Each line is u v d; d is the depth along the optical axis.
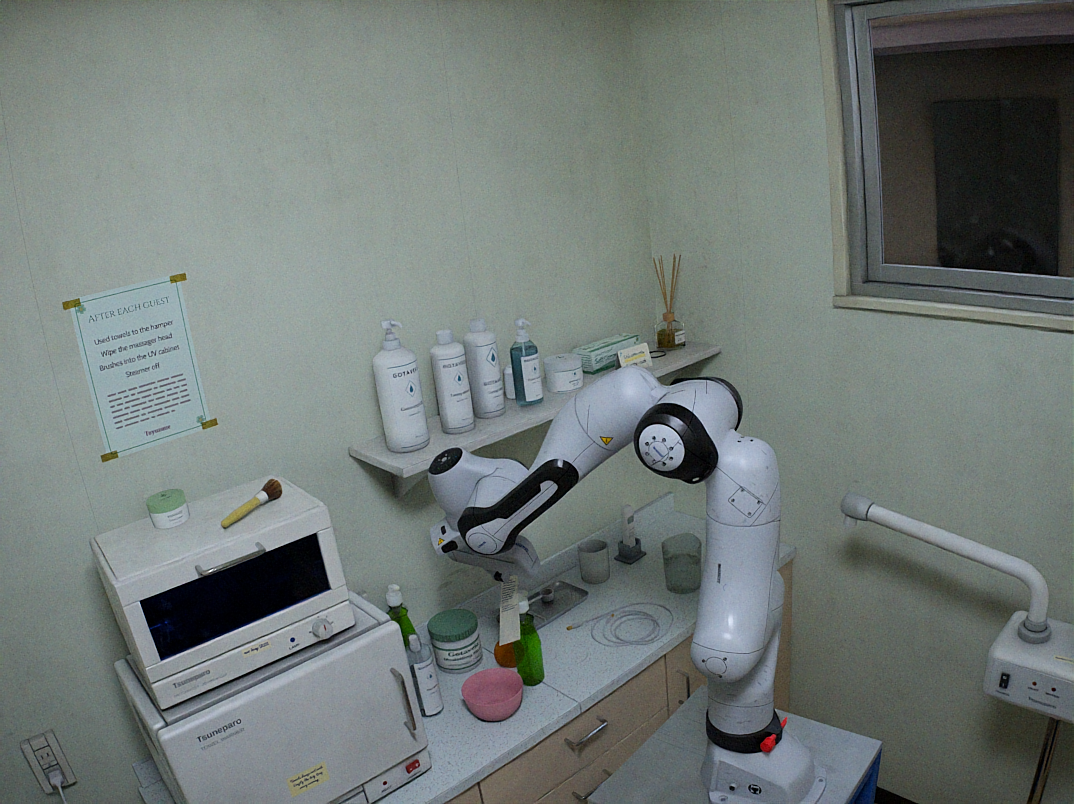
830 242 1.812
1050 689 1.309
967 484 1.717
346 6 1.494
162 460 1.397
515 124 1.837
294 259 1.523
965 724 1.866
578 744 1.599
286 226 1.499
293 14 1.422
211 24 1.317
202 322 1.414
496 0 1.738
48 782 1.265
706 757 1.314
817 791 1.244
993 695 1.409
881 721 2.070
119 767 1.388
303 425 1.592
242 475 1.514
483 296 1.854
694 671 1.910
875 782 1.363
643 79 2.062
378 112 1.591
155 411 1.374
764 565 1.140
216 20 1.322
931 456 1.769
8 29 1.074
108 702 1.365
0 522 1.197
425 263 1.733
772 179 1.876
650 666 1.781
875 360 1.814
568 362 1.849
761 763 1.230
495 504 1.289
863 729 2.125
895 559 1.914
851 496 1.642
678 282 2.188
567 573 2.150
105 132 1.228
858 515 1.624
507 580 1.569
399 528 1.790
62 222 1.206
